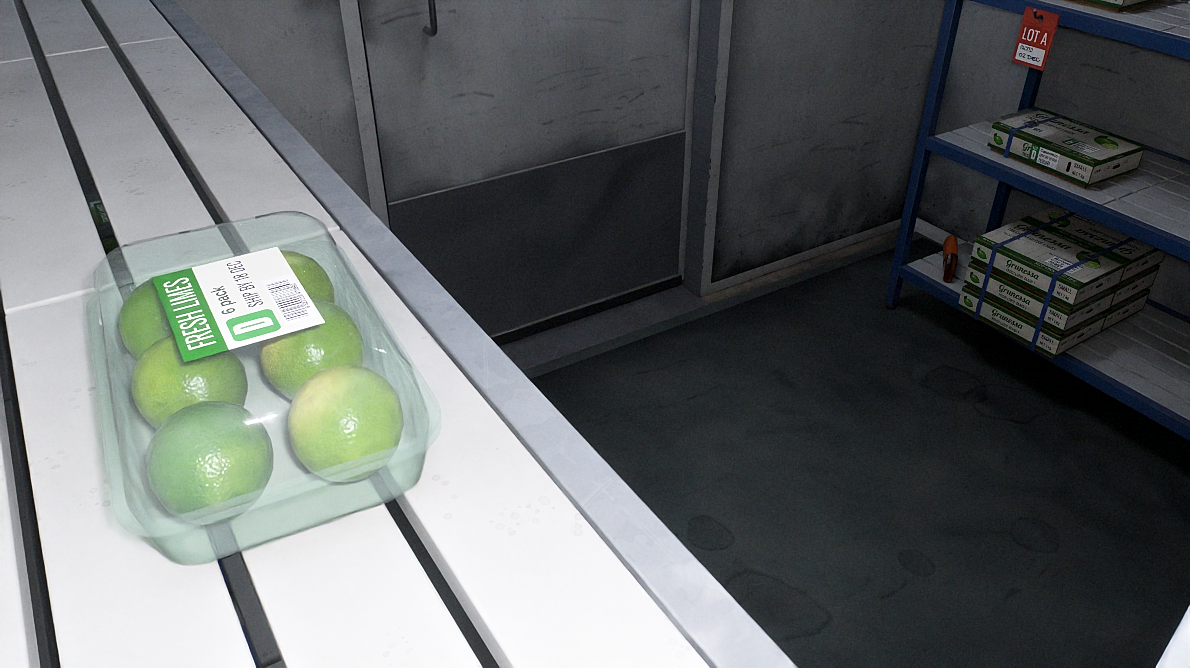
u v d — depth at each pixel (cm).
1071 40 256.9
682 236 282.9
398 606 33.9
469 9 211.3
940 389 247.3
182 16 100.5
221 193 63.2
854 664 175.9
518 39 221.5
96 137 71.7
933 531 204.4
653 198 268.9
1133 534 203.5
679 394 245.8
